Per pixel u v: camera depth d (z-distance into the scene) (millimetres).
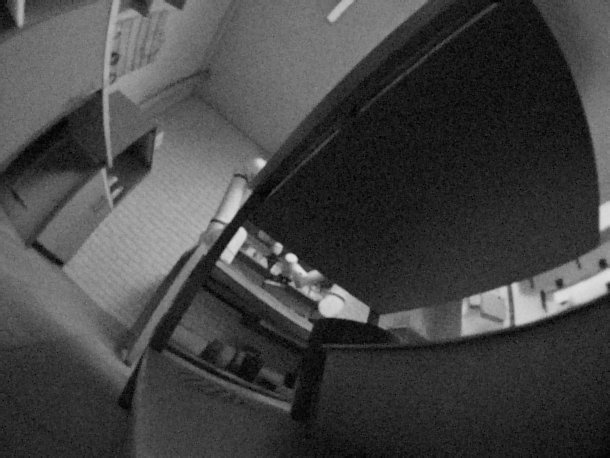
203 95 3129
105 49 606
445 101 321
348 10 1779
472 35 224
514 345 143
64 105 598
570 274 1195
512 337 150
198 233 2470
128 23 1036
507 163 336
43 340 276
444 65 280
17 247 576
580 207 289
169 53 1854
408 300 787
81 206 1311
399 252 623
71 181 1131
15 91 286
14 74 239
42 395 125
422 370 213
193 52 2222
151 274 1991
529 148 294
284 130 3160
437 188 443
